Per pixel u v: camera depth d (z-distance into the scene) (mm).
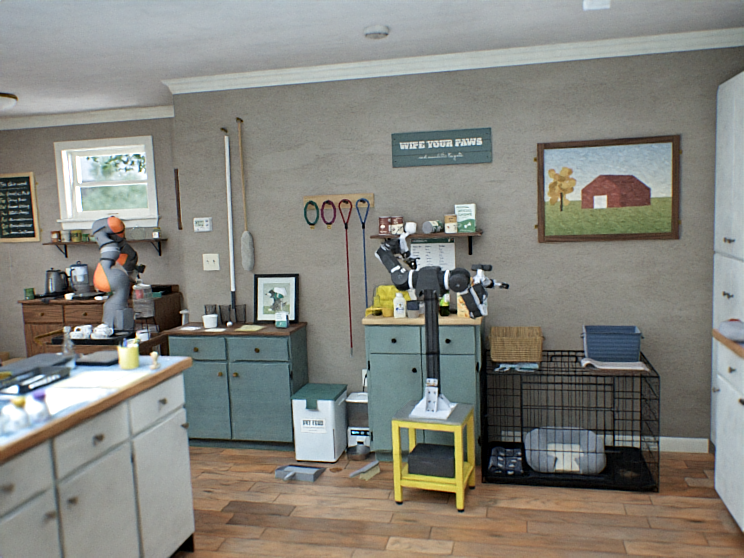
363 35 3516
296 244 4460
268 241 4502
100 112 5717
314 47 3738
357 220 4346
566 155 3997
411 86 4165
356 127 4274
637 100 3885
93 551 2356
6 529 1967
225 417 4345
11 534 1985
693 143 3845
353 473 3744
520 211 4108
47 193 5984
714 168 3837
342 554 3025
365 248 4357
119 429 2515
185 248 4646
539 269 4124
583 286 4078
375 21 3256
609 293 4049
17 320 6219
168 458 2853
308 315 4501
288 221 4453
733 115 3439
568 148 3990
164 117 5638
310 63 4153
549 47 3915
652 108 3872
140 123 5698
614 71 3893
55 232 5879
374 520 3337
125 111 5669
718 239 3739
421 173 4216
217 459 4240
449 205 4201
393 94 4196
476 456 3970
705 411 4006
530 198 4086
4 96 4703
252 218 4508
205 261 4618
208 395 4353
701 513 3273
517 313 4187
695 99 3816
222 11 2990
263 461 4175
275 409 4258
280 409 4250
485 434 4065
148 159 5704
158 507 2771
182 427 2967
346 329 4453
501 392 4270
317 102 4312
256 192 4479
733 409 2971
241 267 4569
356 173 4310
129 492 2572
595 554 2939
